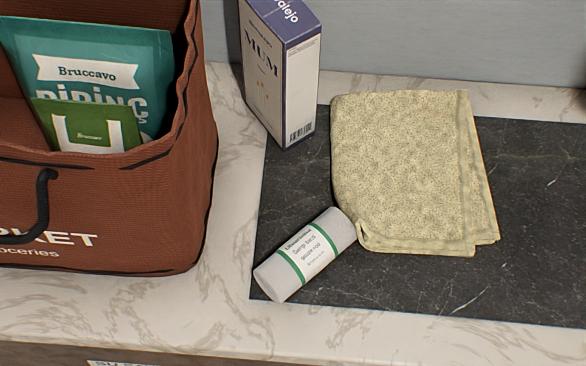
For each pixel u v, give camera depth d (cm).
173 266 82.9
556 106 93.5
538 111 93.2
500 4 83.6
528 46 89.1
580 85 94.6
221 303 83.4
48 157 62.5
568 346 82.0
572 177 89.5
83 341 82.5
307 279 81.7
